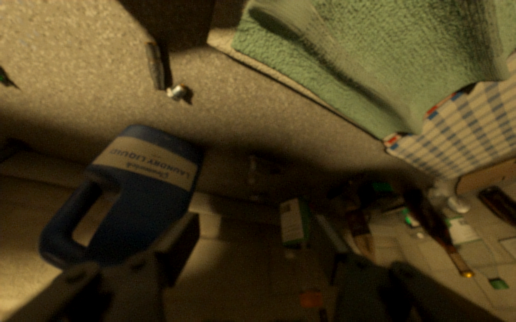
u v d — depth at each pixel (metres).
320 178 0.355
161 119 0.214
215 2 0.125
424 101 0.177
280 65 0.146
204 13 0.130
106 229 0.128
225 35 0.128
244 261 0.342
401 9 0.114
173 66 0.163
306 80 0.158
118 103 0.190
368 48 0.135
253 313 0.286
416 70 0.151
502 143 0.272
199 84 0.181
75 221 0.137
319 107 0.214
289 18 0.097
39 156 0.246
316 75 0.153
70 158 0.263
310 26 0.103
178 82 0.177
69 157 0.261
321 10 0.102
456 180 0.411
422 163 0.307
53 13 0.118
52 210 0.227
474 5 0.095
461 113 0.214
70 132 0.218
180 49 0.151
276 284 0.343
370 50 0.136
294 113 0.221
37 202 0.222
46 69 0.150
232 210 0.391
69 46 0.137
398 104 0.154
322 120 0.232
